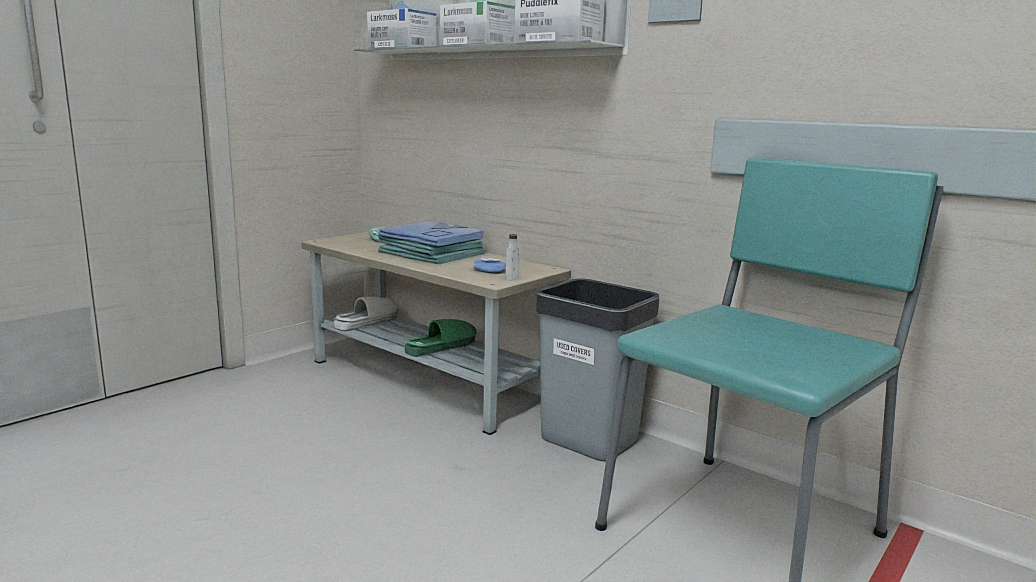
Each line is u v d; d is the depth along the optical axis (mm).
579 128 2087
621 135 2000
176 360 2363
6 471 1778
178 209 2275
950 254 1530
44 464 1817
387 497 1714
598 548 1541
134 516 1605
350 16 2611
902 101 1538
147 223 2209
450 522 1620
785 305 1783
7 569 1414
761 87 1726
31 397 2048
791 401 1227
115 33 2041
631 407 1953
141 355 2271
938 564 1523
